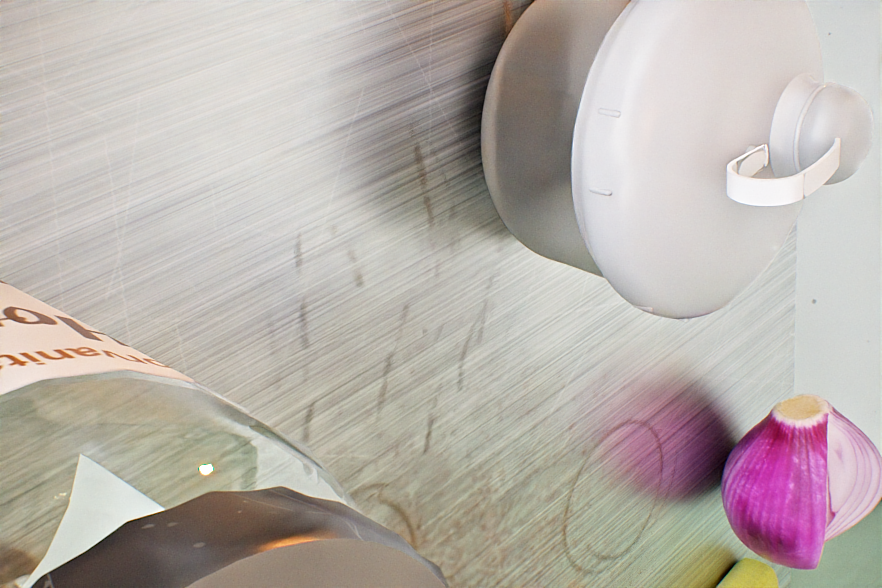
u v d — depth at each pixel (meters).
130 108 0.269
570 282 0.409
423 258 0.352
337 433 0.345
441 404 0.376
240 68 0.288
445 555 0.398
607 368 0.440
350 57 0.312
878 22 0.657
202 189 0.289
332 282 0.328
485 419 0.394
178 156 0.282
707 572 0.544
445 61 0.338
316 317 0.327
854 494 0.511
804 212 0.745
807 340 0.786
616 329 0.437
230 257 0.301
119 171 0.271
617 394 0.449
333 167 0.318
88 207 0.268
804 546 0.481
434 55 0.334
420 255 0.351
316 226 0.319
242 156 0.295
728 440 0.525
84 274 0.272
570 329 0.416
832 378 0.784
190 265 0.292
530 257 0.389
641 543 0.493
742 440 0.511
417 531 0.384
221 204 0.294
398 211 0.340
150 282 0.285
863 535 0.800
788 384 0.555
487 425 0.396
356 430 0.351
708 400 0.503
